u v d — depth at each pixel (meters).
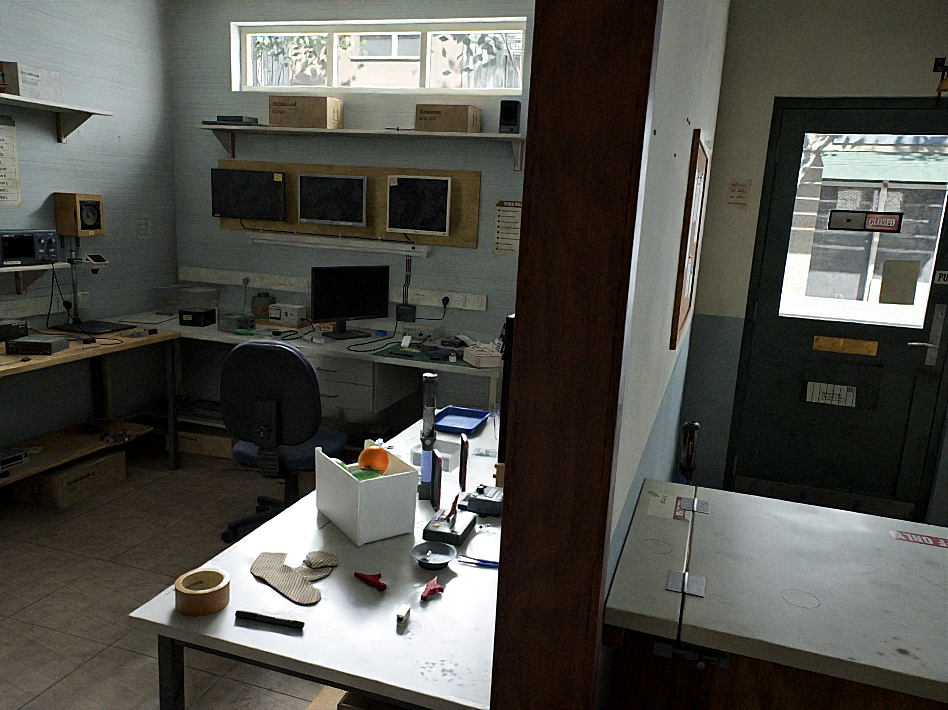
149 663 2.481
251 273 4.619
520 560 1.025
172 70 4.568
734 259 3.741
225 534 3.317
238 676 2.436
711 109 2.920
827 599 1.234
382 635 1.407
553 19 0.881
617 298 0.917
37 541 3.265
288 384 3.008
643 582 1.253
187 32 4.488
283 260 4.566
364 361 3.730
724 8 2.910
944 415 3.614
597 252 0.915
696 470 3.995
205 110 4.547
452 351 3.693
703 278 3.804
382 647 1.370
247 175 4.346
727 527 1.491
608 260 0.912
